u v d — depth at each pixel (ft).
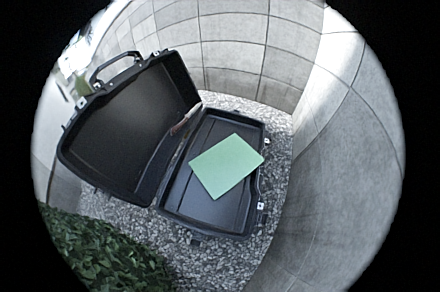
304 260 0.324
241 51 1.377
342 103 0.435
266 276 0.503
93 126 0.505
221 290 0.570
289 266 0.397
